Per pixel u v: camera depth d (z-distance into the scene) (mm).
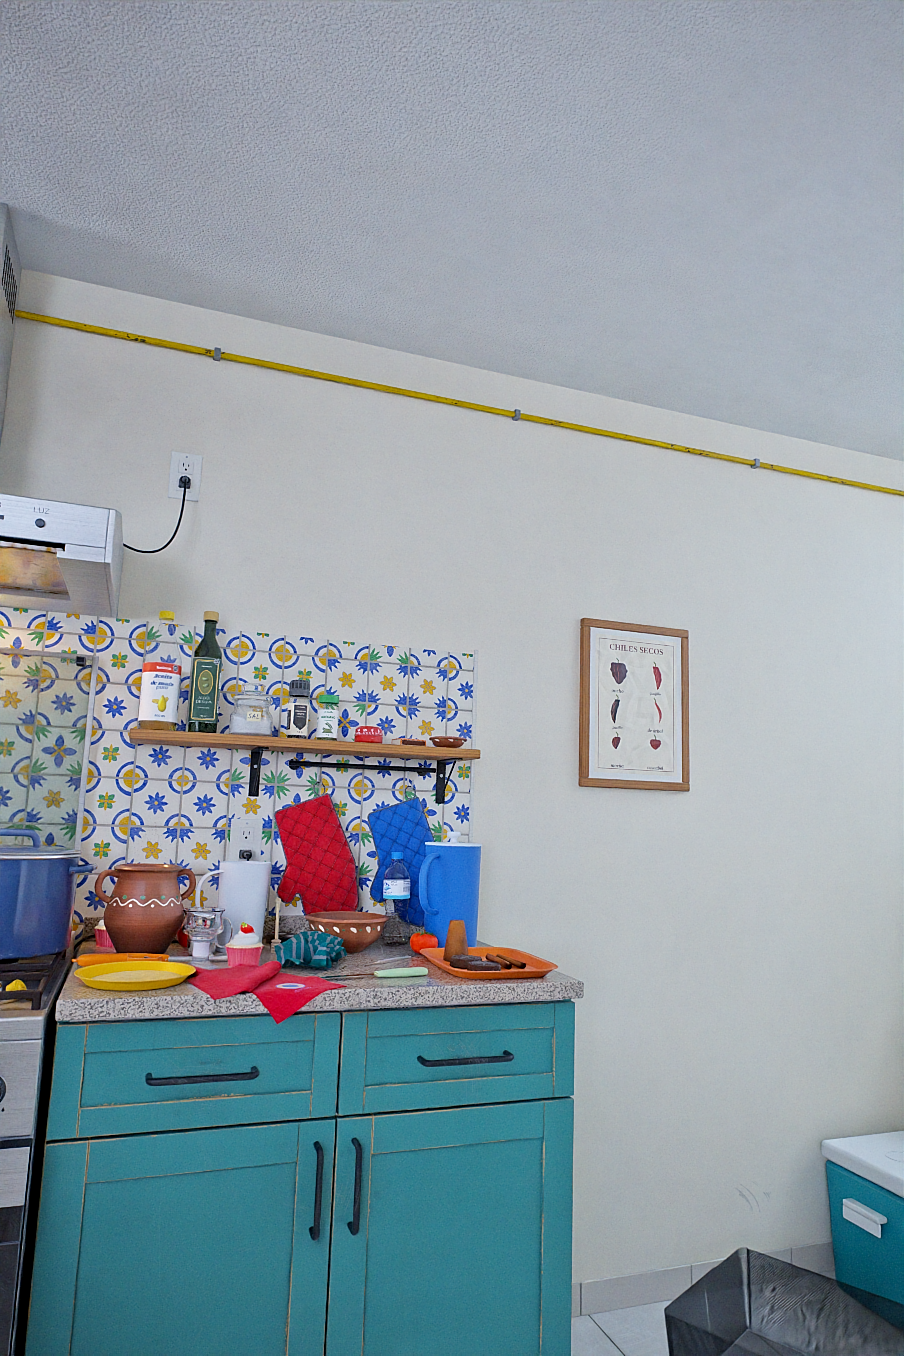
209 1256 1341
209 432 2107
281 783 2050
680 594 2518
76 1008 1292
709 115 1512
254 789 2013
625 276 1965
